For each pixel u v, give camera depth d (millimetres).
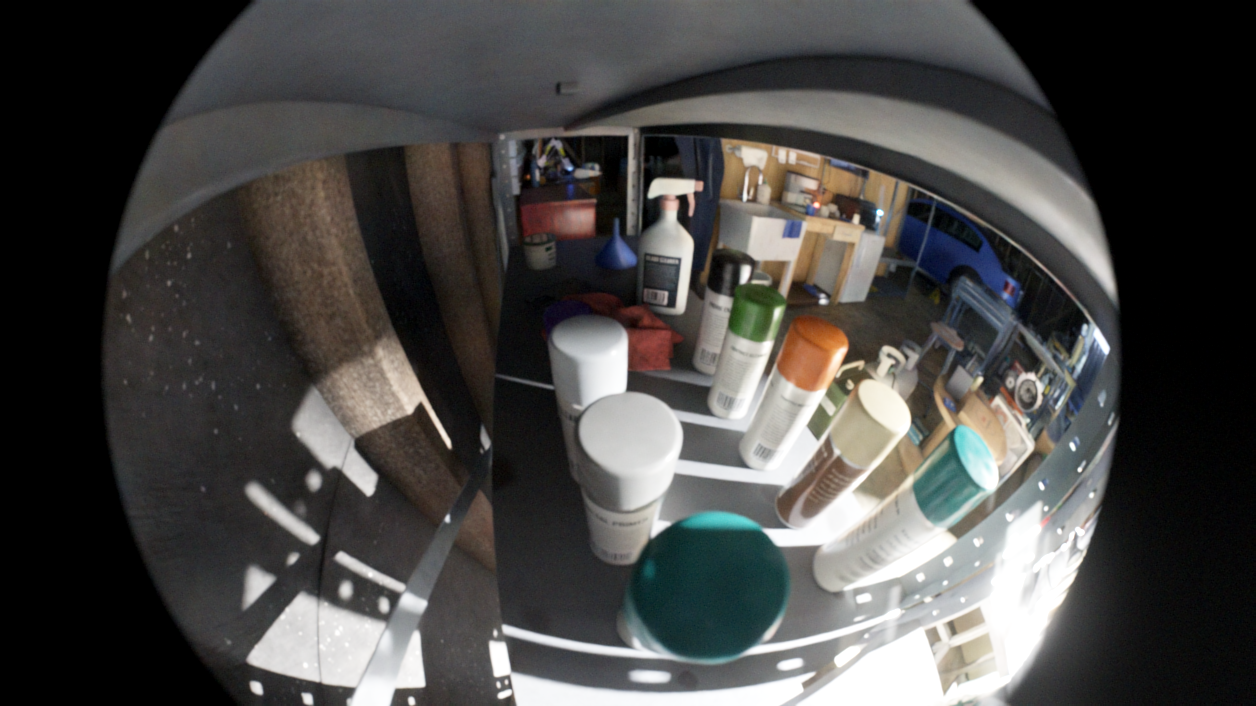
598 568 282
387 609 198
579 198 1915
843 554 214
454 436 578
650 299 642
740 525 109
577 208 1908
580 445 173
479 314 632
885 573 225
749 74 100
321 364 190
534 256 820
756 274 2517
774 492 342
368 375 211
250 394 118
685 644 75
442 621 292
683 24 65
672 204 522
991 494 888
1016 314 1268
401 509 309
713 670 188
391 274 384
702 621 81
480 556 497
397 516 295
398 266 409
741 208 2308
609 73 151
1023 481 603
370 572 202
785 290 2399
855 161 239
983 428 803
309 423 184
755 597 85
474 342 672
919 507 138
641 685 182
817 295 2810
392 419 245
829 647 177
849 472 220
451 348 655
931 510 126
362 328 186
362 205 287
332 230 138
